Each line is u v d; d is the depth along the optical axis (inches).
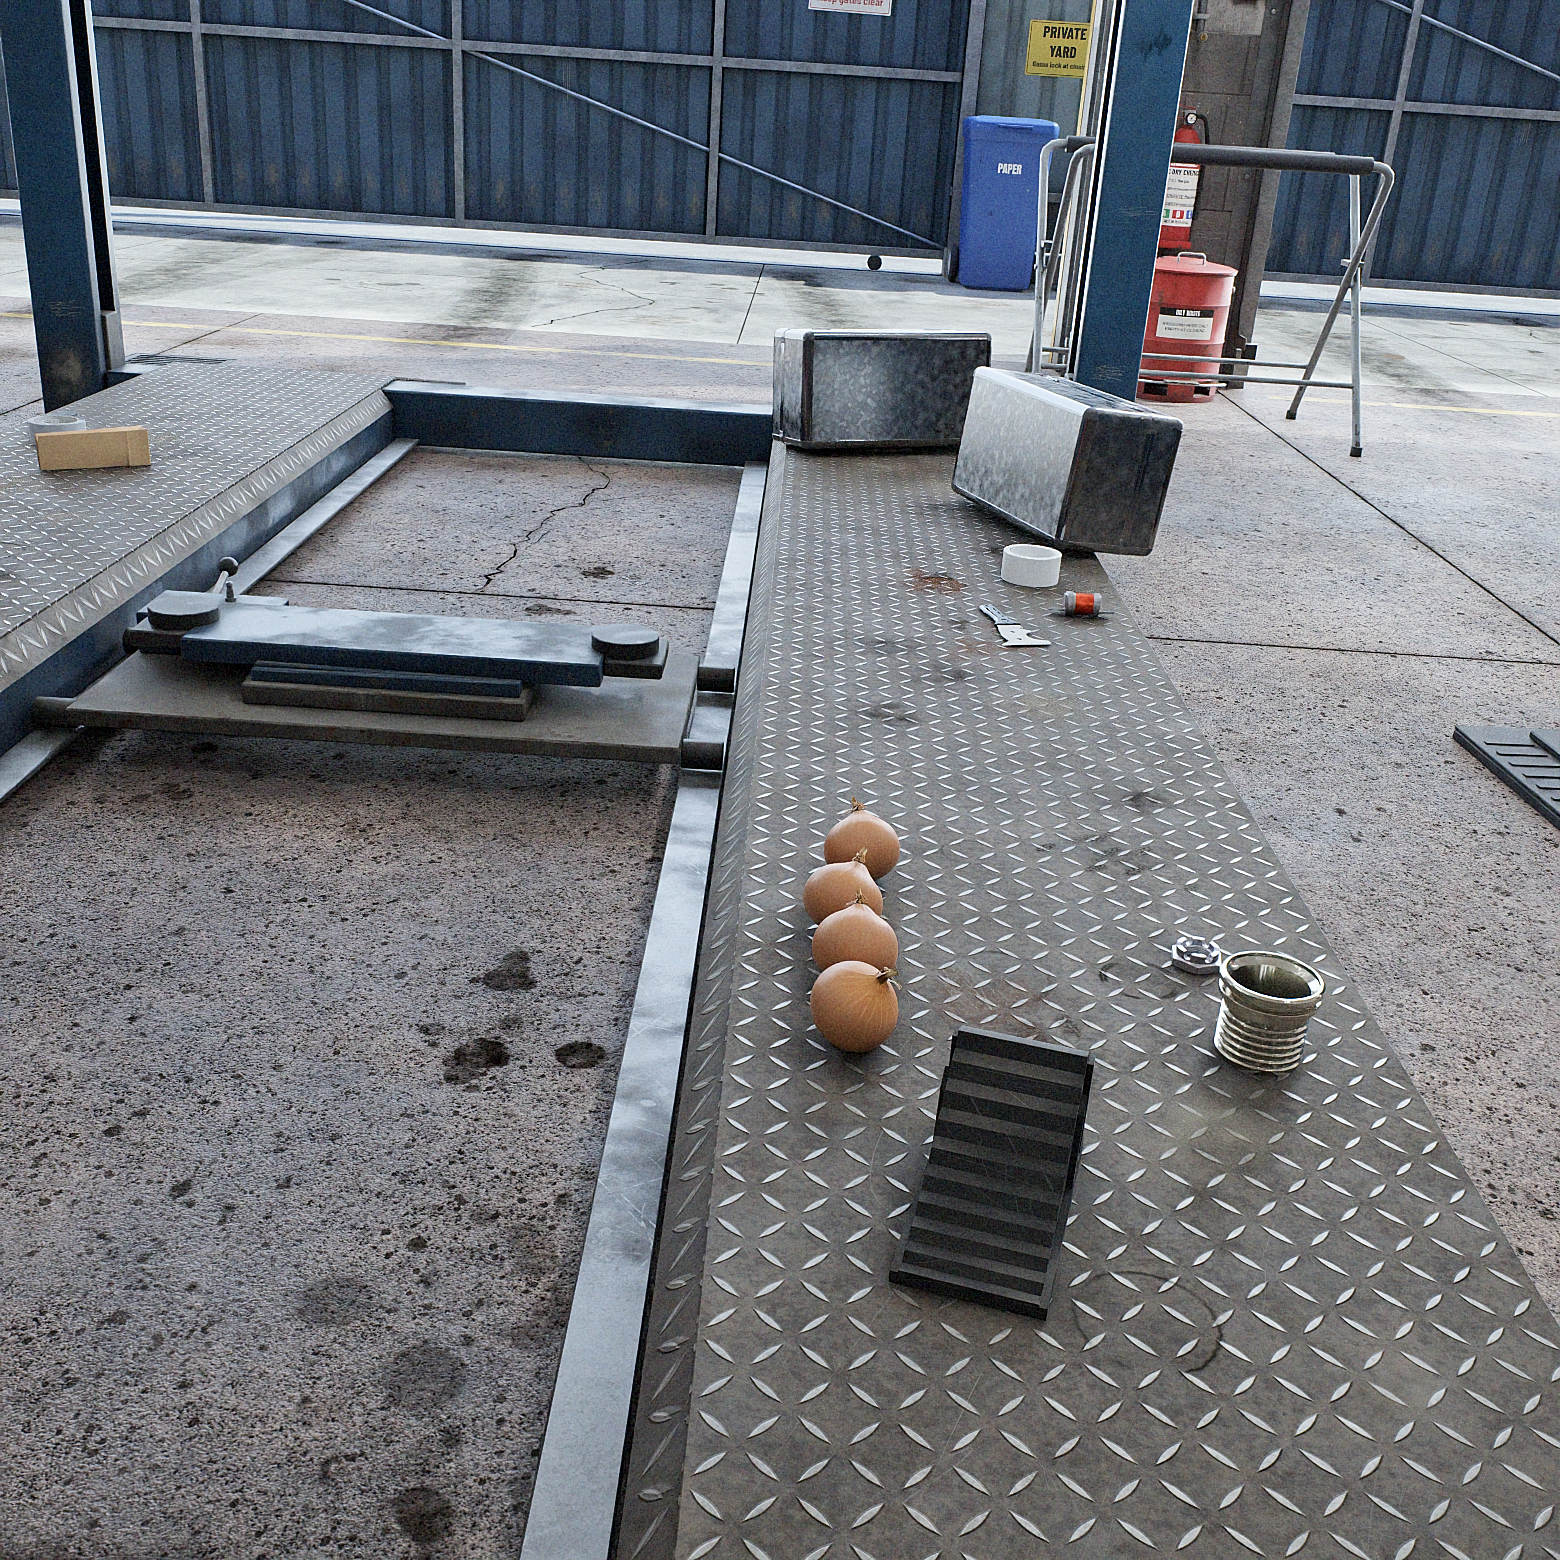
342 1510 44.06
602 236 371.80
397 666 90.08
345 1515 43.92
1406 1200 48.78
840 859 64.77
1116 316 158.54
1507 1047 70.31
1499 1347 43.08
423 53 359.08
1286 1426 40.00
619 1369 47.13
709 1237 45.29
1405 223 367.61
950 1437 39.02
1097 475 113.84
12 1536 42.66
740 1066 53.33
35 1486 44.19
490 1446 46.43
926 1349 41.72
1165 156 152.67
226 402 151.19
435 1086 62.75
